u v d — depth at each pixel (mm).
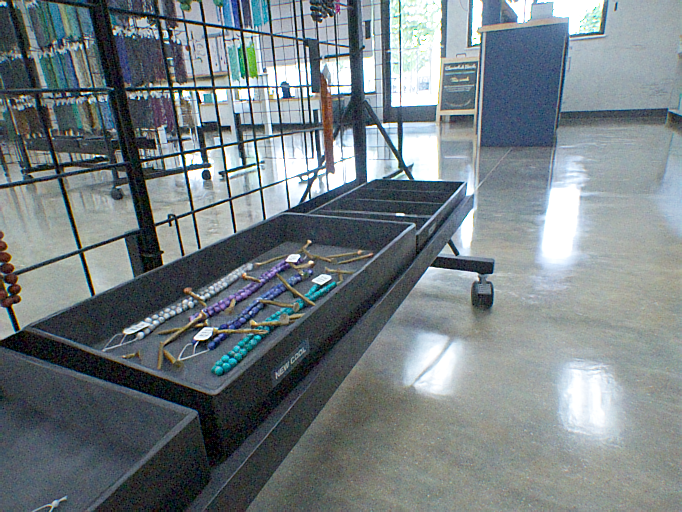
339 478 568
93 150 2430
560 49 3165
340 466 587
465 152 3375
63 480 257
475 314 959
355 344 400
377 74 6771
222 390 259
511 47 3295
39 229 1865
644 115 5473
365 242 600
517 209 1749
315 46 781
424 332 899
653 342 821
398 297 503
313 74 787
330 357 371
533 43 3225
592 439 607
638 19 5190
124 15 2188
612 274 1117
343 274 528
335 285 489
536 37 3204
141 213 499
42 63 2929
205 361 367
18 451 281
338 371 371
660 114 5399
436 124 5987
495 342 850
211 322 431
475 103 5766
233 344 390
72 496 246
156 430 259
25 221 2017
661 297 986
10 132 3384
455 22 6054
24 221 2018
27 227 1909
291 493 551
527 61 3280
